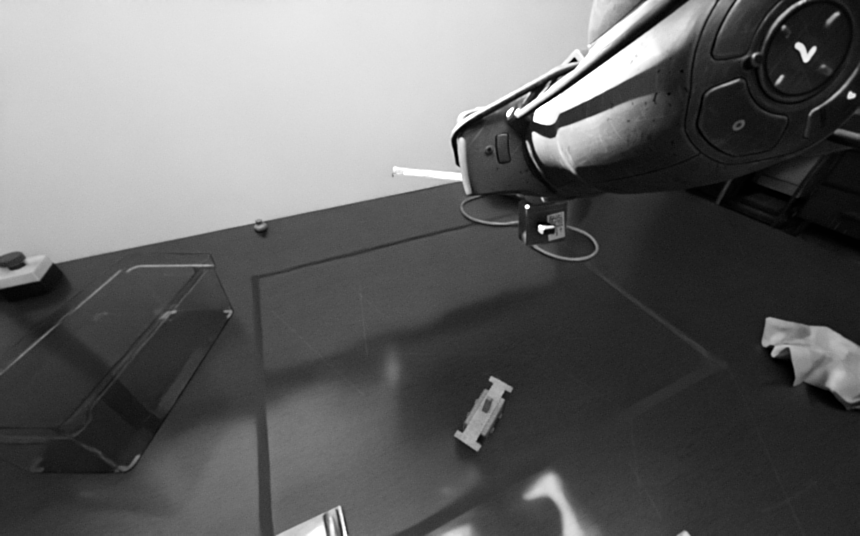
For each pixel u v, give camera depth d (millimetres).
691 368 530
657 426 458
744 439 443
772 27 111
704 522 374
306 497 398
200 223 849
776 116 120
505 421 467
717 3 113
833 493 394
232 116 750
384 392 504
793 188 2153
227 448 443
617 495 395
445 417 472
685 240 812
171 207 802
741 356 546
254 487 407
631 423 462
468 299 660
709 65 117
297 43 724
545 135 220
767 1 108
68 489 407
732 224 867
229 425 467
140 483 412
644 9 152
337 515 372
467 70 905
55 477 418
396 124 909
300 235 852
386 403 490
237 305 655
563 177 227
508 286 688
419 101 899
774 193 2418
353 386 512
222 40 673
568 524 374
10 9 548
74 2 571
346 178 937
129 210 771
